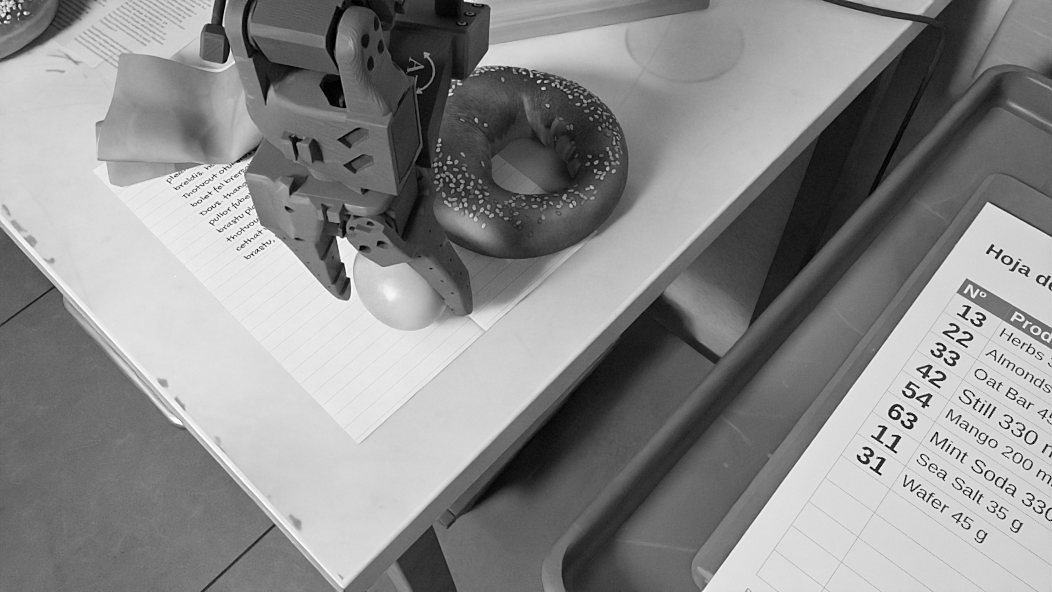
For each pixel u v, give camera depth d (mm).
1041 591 422
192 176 518
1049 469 452
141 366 455
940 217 540
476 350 456
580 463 1165
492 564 1101
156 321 469
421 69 392
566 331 460
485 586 1087
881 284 517
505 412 438
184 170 520
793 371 490
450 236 475
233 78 541
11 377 1462
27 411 1430
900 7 577
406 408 440
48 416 1425
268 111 353
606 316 464
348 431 434
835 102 542
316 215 374
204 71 554
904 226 537
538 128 508
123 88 531
